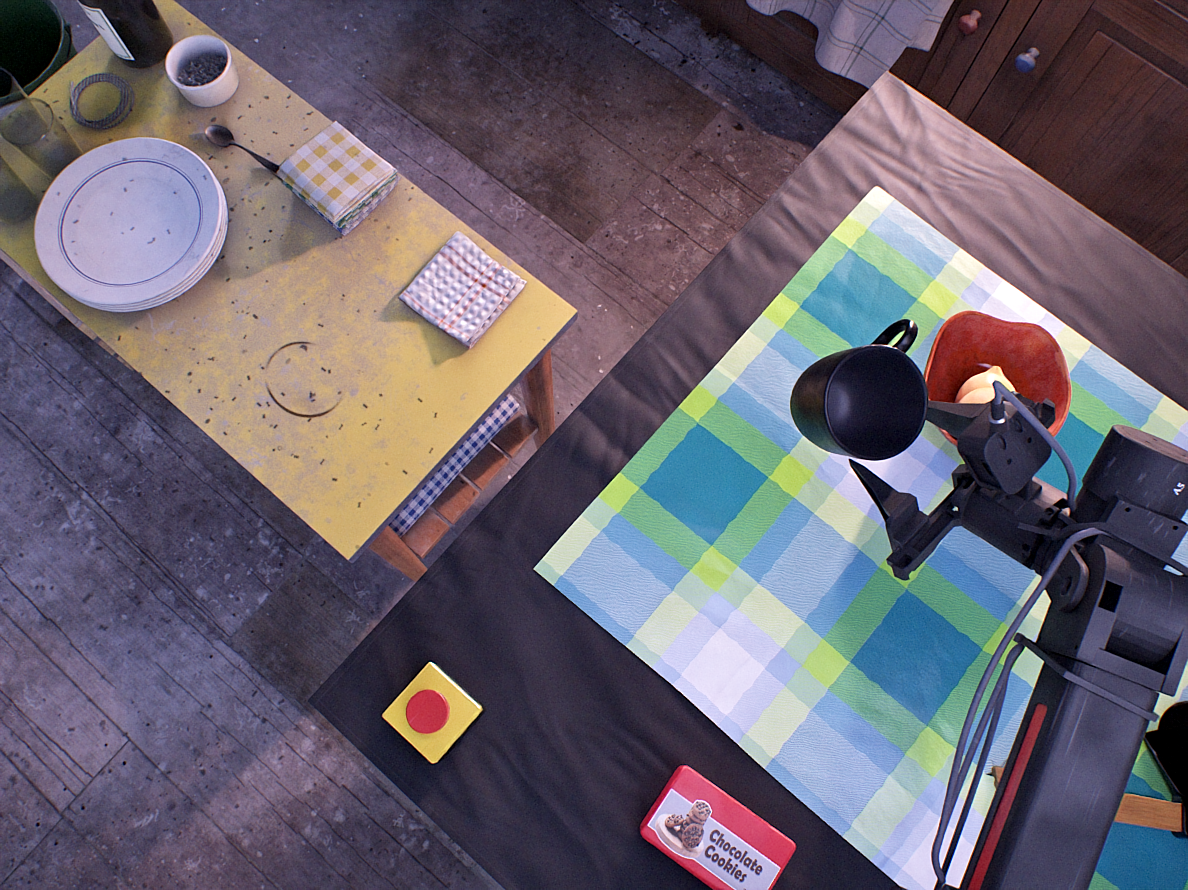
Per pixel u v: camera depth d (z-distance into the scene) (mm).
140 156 1203
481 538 988
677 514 995
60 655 1744
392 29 2147
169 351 1165
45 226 1170
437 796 915
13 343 1924
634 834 906
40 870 1638
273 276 1195
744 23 2001
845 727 934
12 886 1630
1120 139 1591
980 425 594
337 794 1678
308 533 1813
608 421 1025
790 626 962
